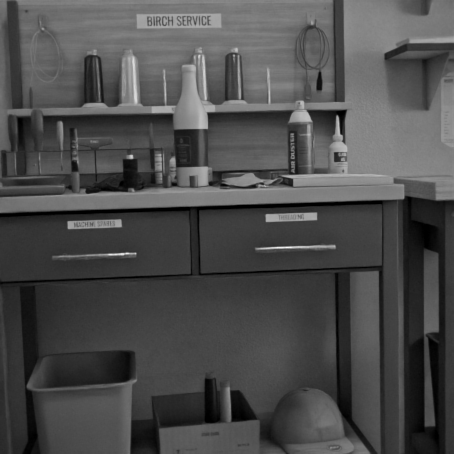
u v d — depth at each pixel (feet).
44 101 6.842
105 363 6.729
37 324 7.141
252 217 5.566
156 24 6.877
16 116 6.363
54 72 6.829
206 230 5.542
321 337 7.419
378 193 5.602
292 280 7.342
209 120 7.000
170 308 7.250
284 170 7.241
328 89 7.082
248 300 7.317
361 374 7.492
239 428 6.219
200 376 7.336
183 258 5.544
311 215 5.606
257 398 7.411
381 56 7.235
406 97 7.293
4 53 6.899
